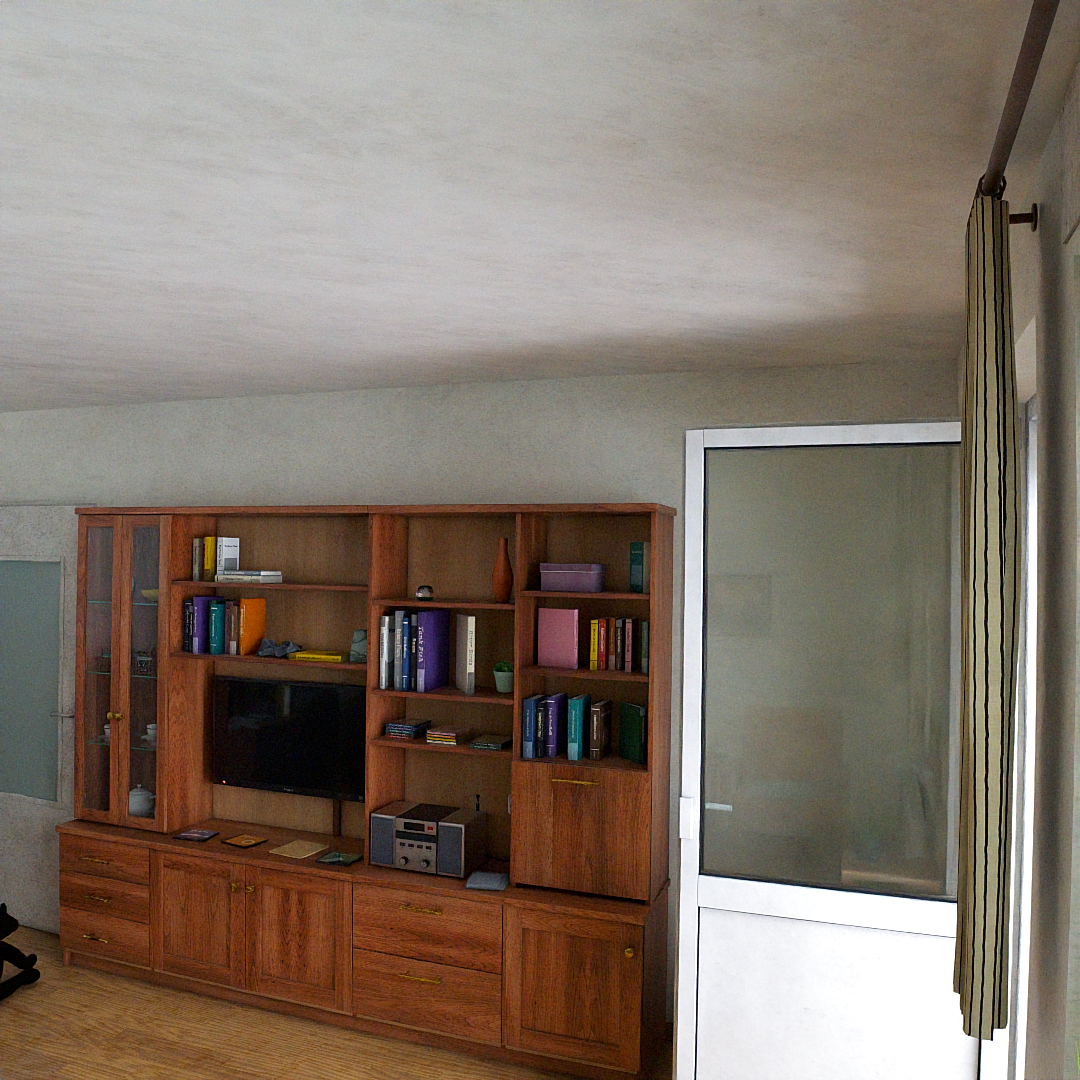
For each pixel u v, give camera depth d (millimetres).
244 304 2593
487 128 1504
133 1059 3184
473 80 1348
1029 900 2462
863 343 2953
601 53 1269
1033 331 1763
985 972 1387
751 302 2509
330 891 3440
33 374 3629
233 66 1308
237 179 1717
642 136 1525
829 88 1349
